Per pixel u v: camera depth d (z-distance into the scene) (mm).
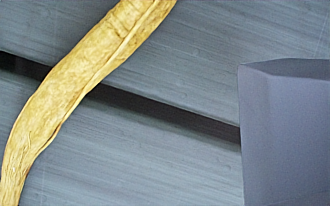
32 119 235
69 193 258
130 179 257
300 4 241
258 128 146
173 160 256
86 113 249
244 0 239
